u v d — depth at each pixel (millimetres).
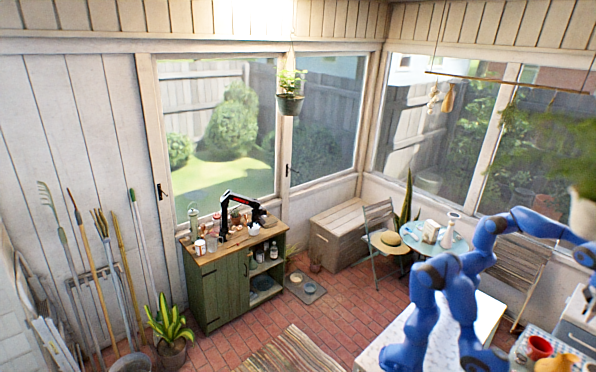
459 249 2812
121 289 2519
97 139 2044
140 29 1920
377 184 3908
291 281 3342
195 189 5179
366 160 3953
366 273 3531
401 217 3460
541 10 2326
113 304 2521
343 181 3856
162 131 2314
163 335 2256
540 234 1536
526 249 2788
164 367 2460
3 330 1681
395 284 3395
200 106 6279
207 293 2533
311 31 2711
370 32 3163
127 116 2108
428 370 1647
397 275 3522
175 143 5350
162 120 2286
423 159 5301
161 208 2464
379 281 3426
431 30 2960
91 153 2051
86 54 1855
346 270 3564
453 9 2776
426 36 3009
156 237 2552
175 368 2442
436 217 3395
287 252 3460
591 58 2201
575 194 1047
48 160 1919
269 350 2633
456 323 1924
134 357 2306
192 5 2054
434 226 2792
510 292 2985
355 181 4029
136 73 2054
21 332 1742
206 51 2259
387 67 3490
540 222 1531
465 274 1937
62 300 2261
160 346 2440
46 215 2014
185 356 2566
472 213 3089
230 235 2718
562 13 2243
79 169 2040
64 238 1881
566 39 2258
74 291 2292
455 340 1816
